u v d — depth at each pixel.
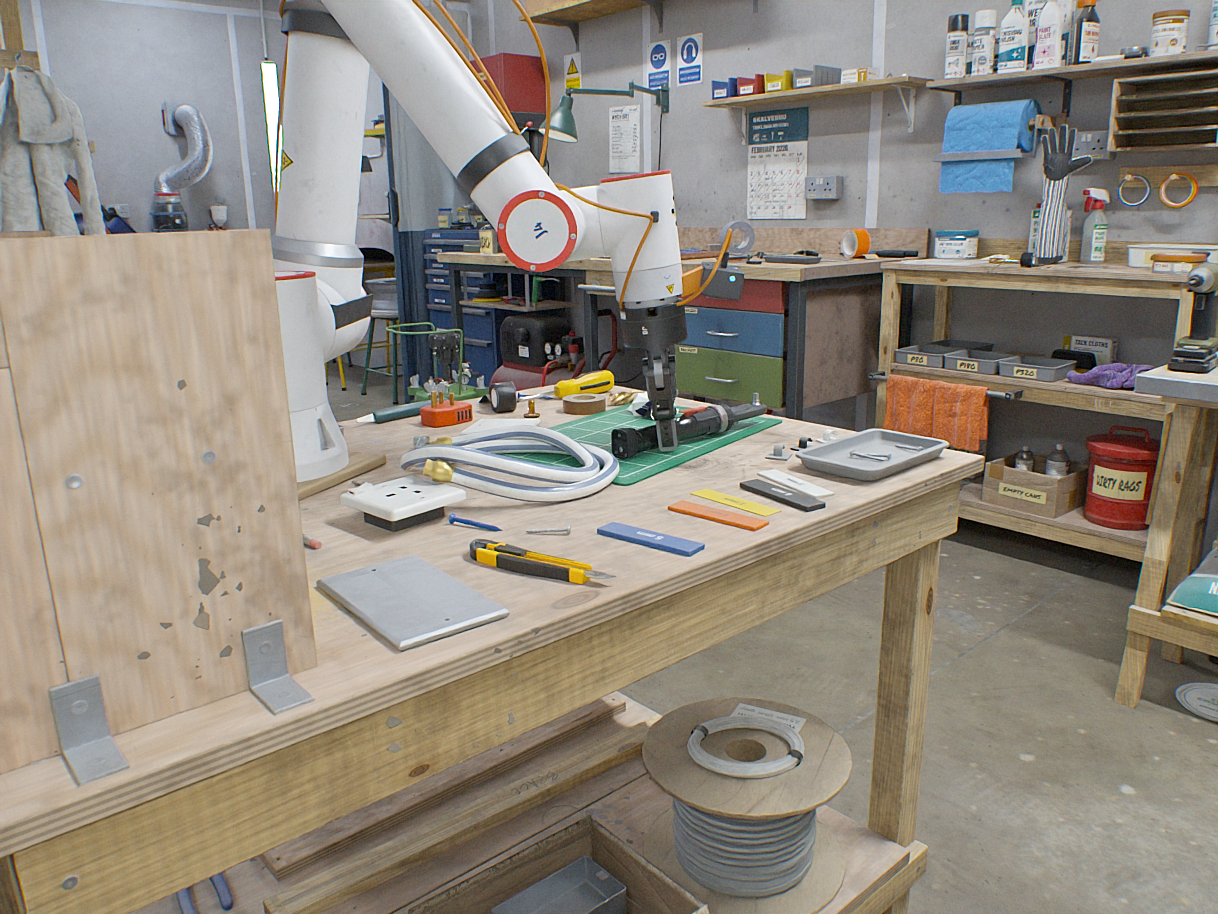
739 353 3.075
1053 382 2.663
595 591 0.702
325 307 1.020
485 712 0.642
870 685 2.137
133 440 0.494
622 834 1.187
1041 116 2.781
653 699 2.097
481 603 0.667
